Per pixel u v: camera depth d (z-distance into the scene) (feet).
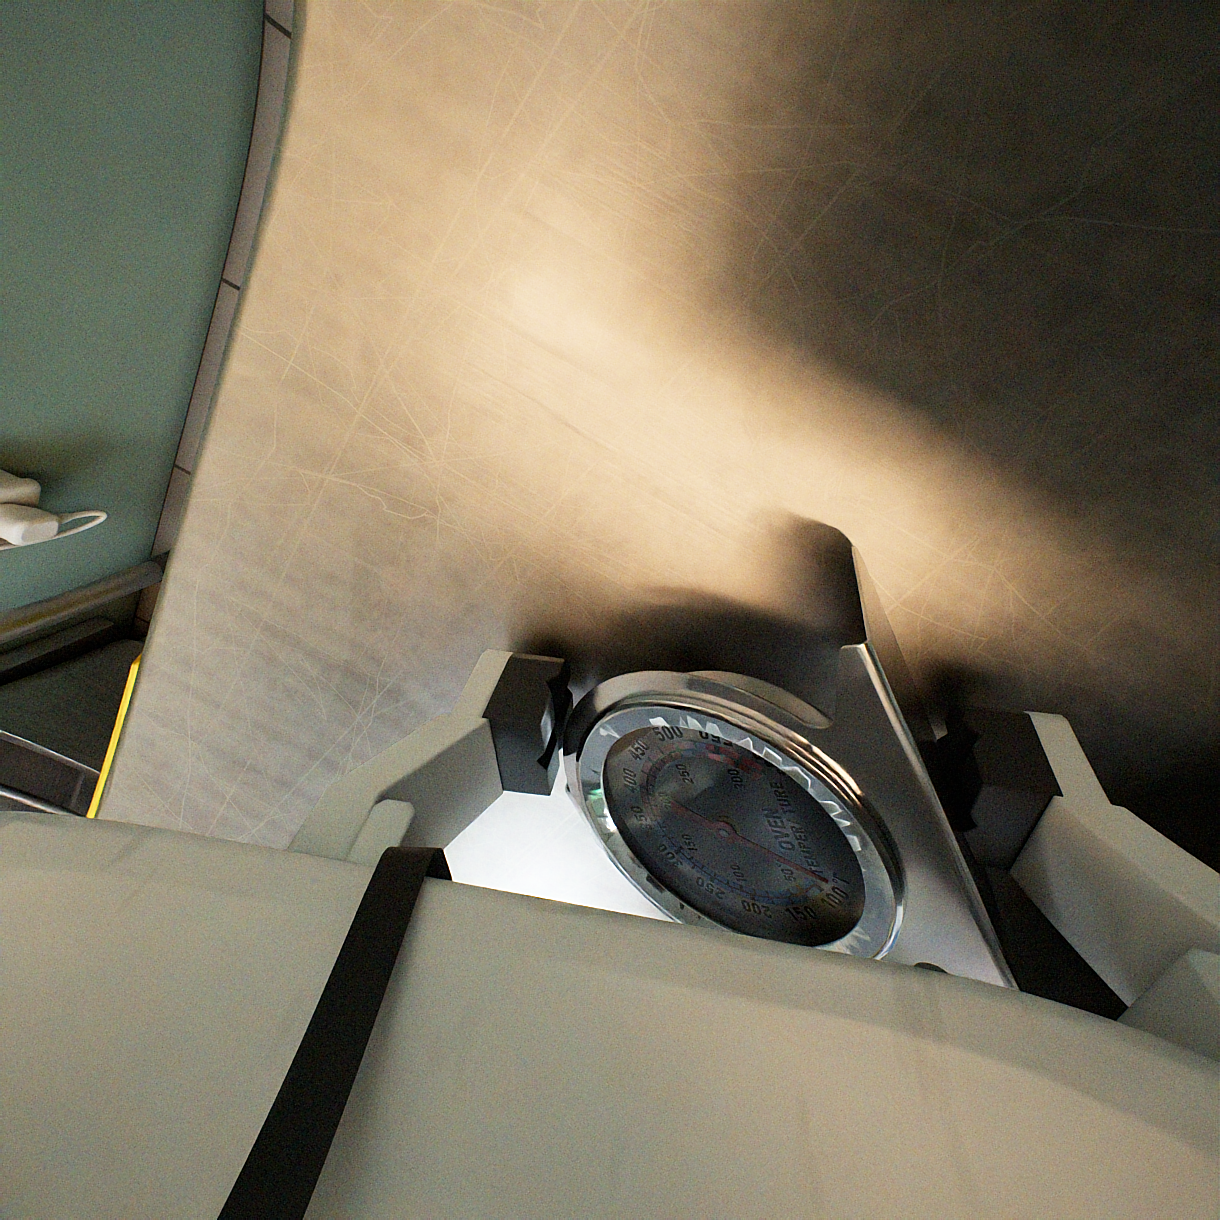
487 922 0.223
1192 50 0.281
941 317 0.315
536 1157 0.174
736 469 0.352
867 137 0.296
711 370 0.338
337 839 0.279
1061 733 0.313
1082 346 0.311
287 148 0.333
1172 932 0.258
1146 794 0.378
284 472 0.391
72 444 2.853
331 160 0.332
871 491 0.346
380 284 0.348
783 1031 0.193
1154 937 0.264
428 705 0.431
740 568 0.370
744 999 0.200
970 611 0.359
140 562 3.661
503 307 0.343
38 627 2.649
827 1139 0.175
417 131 0.322
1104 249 0.299
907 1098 0.181
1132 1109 0.184
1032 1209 0.170
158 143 2.584
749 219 0.313
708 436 0.349
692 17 0.292
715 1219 0.166
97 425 2.916
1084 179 0.292
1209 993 0.230
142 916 0.230
